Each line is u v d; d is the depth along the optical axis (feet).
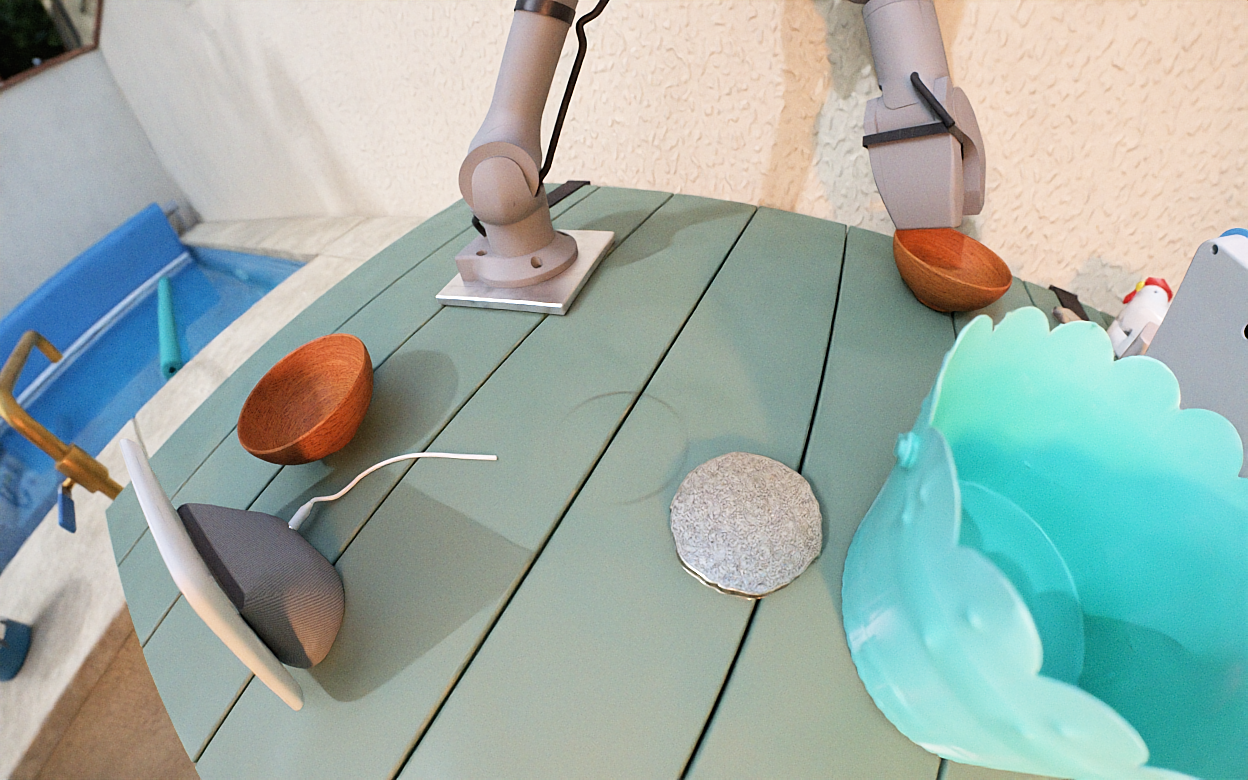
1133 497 0.408
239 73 2.347
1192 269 0.347
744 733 0.493
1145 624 0.336
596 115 1.724
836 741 0.462
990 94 0.912
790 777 0.440
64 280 3.623
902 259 1.006
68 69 2.625
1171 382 0.329
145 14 2.056
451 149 2.230
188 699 0.501
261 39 1.978
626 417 0.929
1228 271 0.273
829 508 0.716
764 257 1.301
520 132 0.931
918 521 0.361
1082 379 0.451
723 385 0.940
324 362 0.983
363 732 0.507
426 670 0.582
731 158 1.616
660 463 0.821
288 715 0.512
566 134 1.867
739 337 1.044
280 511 0.806
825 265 1.253
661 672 0.568
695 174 1.753
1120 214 0.867
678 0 1.181
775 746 0.473
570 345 1.079
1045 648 0.455
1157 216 0.773
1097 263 1.031
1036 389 0.511
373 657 0.594
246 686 0.545
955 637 0.290
